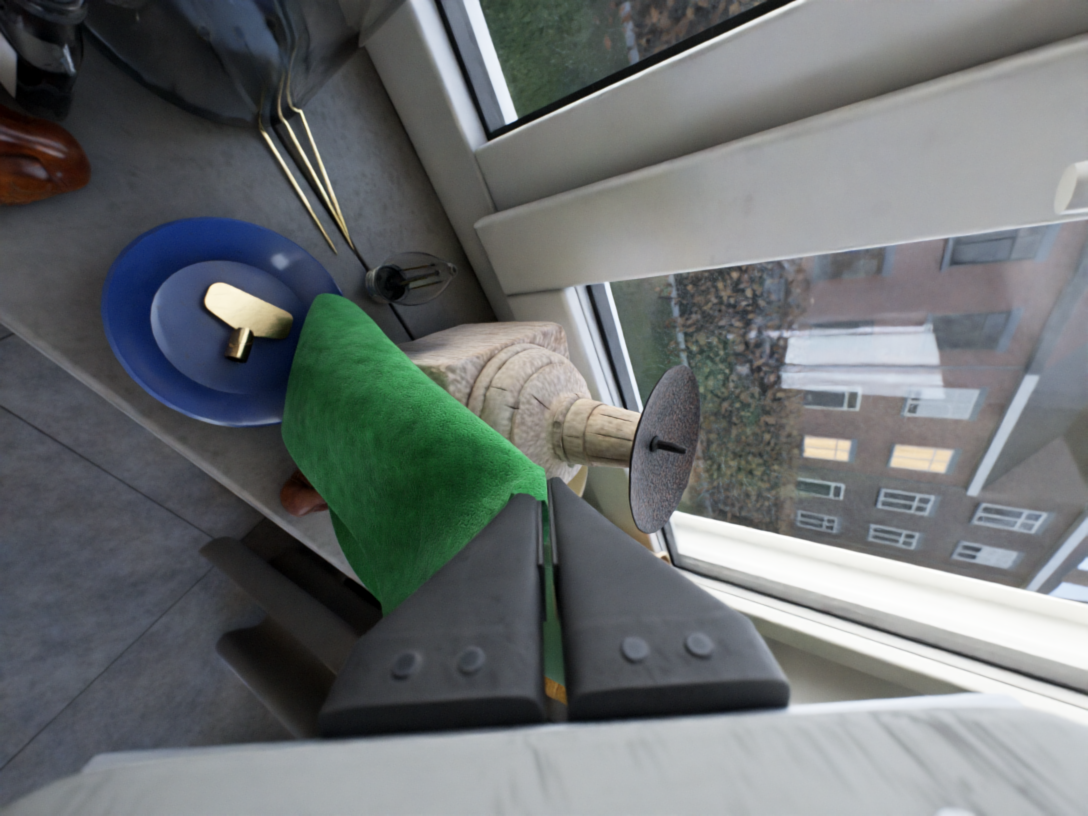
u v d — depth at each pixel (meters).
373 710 0.060
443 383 0.205
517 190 0.285
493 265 0.318
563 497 0.117
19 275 0.160
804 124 0.177
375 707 0.059
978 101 0.147
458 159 0.291
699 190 0.211
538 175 0.270
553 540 0.097
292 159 0.241
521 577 0.084
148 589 0.883
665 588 0.078
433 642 0.069
